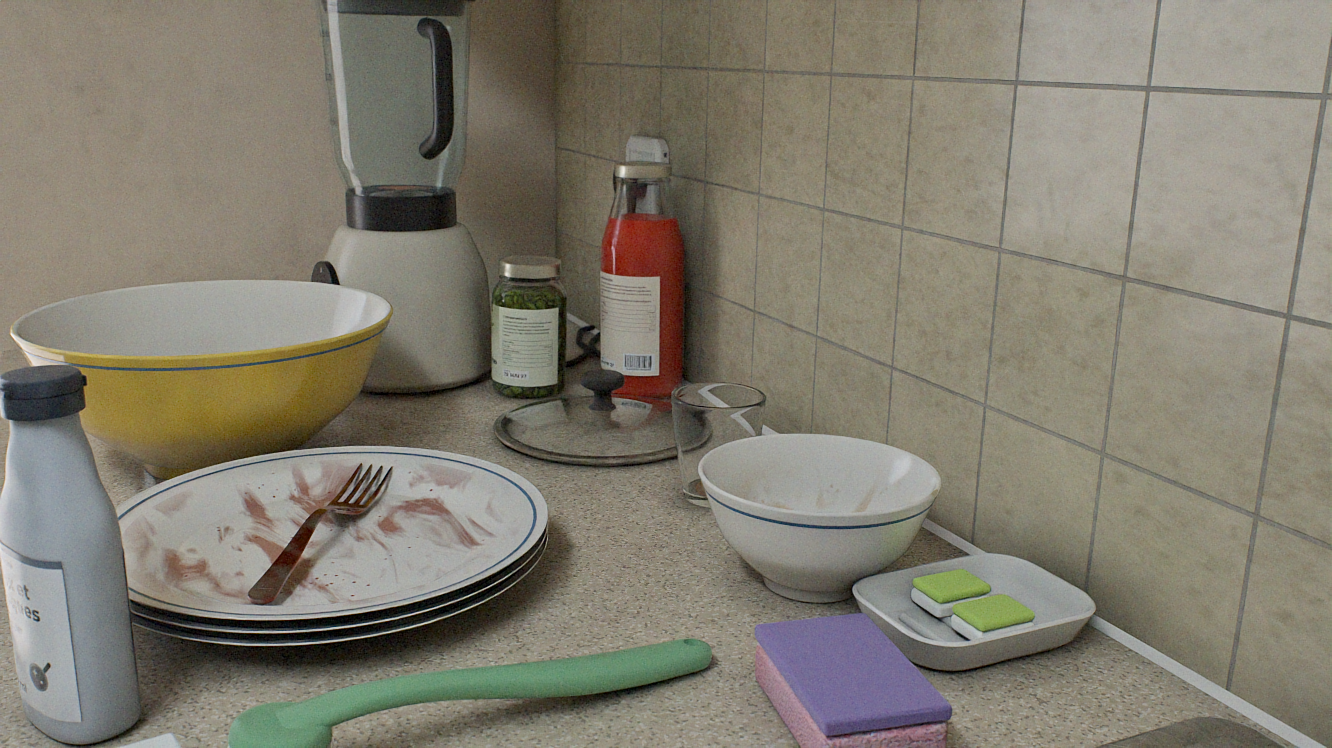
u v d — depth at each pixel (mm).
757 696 595
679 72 1100
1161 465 625
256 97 1287
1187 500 611
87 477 524
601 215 1308
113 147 1240
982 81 724
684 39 1085
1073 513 687
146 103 1243
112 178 1247
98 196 1246
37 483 513
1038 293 697
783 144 943
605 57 1257
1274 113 546
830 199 889
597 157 1303
